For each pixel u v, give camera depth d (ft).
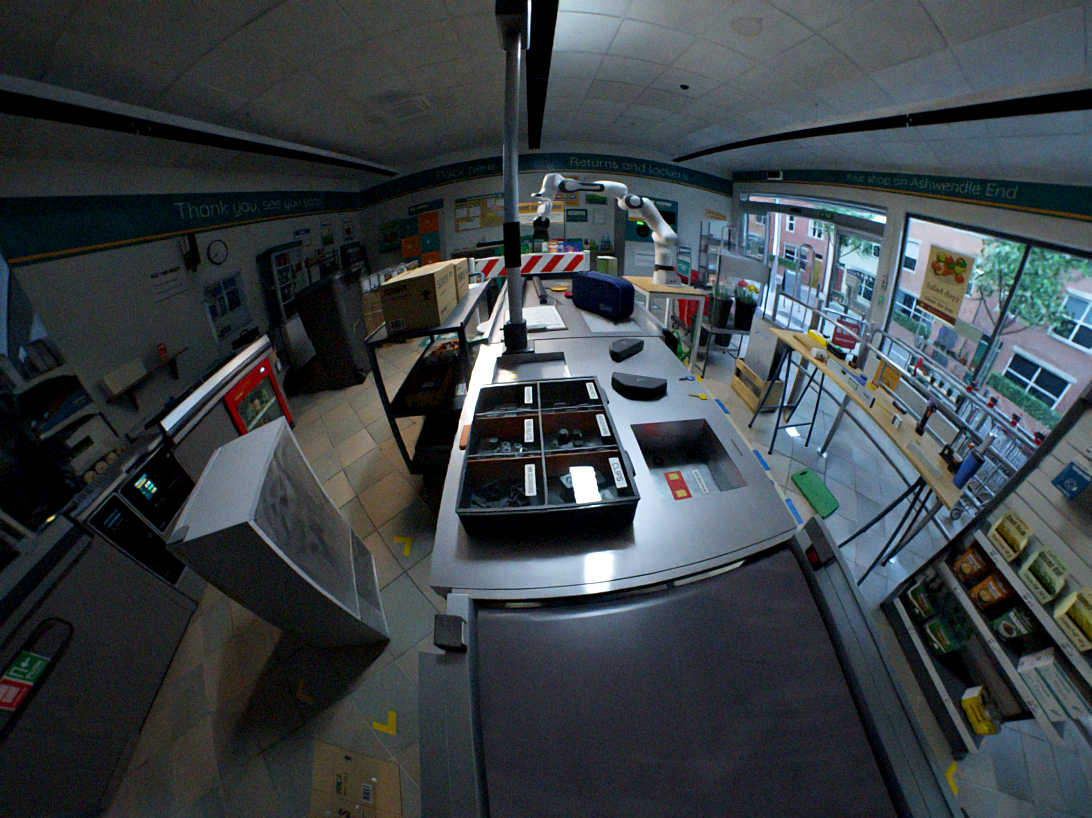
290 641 2.153
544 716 0.695
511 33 0.904
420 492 5.153
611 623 1.043
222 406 3.476
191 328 3.419
